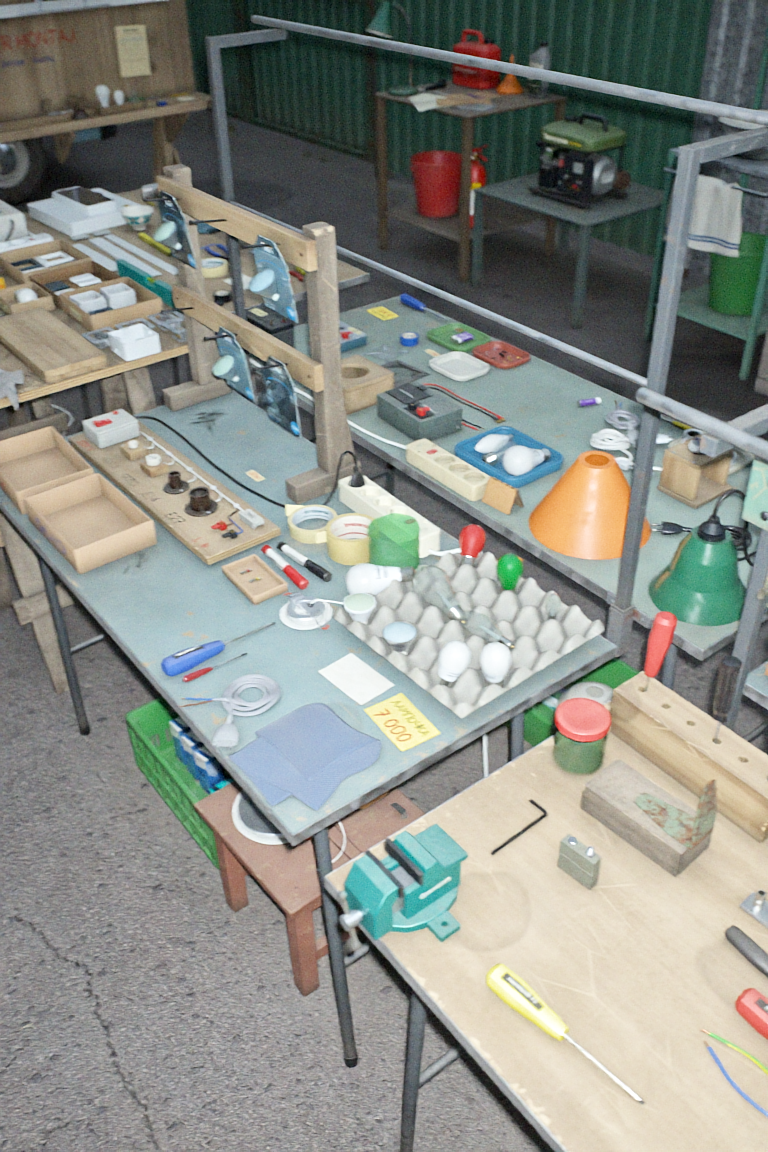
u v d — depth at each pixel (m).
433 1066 1.529
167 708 2.376
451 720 1.454
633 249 5.113
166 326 2.315
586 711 1.358
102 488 1.951
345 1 6.235
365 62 6.213
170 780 2.219
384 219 5.307
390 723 1.450
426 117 5.967
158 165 5.291
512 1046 1.071
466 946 1.169
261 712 1.470
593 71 4.904
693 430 2.056
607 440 2.103
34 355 2.203
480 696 1.453
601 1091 1.031
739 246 4.197
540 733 2.394
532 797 1.349
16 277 2.640
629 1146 0.987
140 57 4.771
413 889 1.161
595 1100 1.024
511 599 1.624
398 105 6.124
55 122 4.496
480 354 2.452
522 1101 1.025
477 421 2.192
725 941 1.168
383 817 1.890
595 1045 1.070
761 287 3.823
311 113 6.924
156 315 2.391
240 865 2.015
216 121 2.092
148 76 4.836
